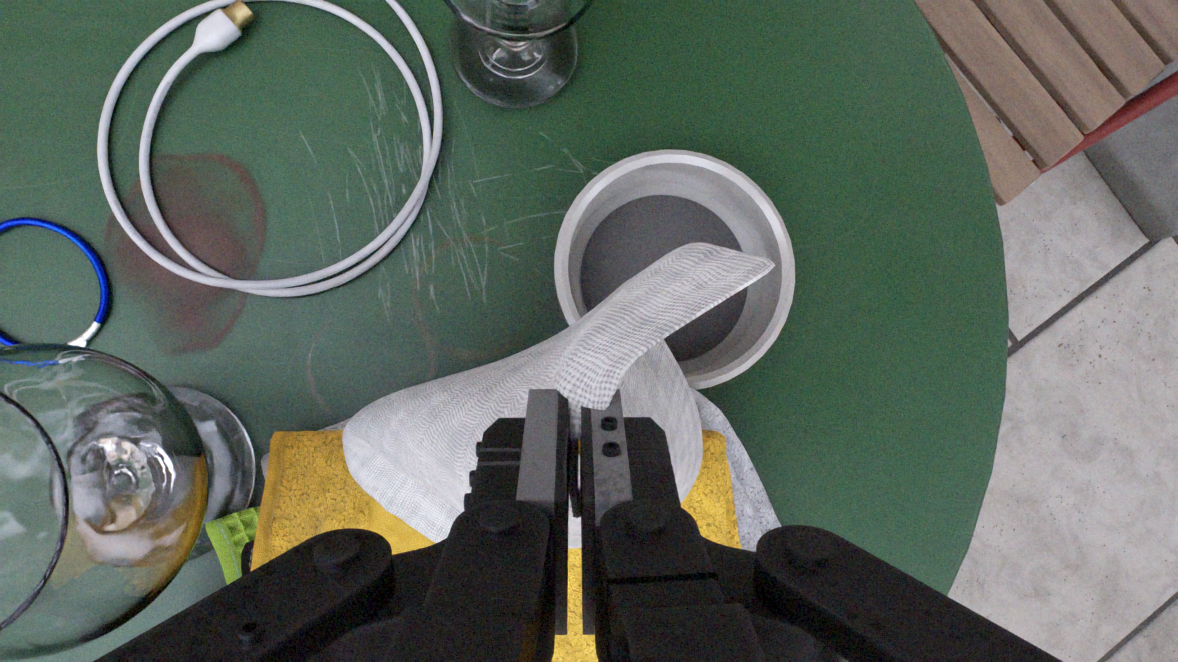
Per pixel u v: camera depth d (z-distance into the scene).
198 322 0.372
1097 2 0.720
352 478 0.333
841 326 0.405
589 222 0.389
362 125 0.391
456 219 0.391
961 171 0.421
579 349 0.146
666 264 0.166
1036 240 1.195
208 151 0.382
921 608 0.088
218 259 0.376
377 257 0.379
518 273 0.391
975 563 1.129
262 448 0.370
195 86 0.385
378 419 0.276
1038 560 1.139
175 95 0.383
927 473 0.401
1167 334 1.199
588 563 0.112
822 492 0.395
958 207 0.419
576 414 0.133
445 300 0.386
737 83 0.414
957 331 0.411
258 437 0.370
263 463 0.361
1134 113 0.741
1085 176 1.215
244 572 0.345
